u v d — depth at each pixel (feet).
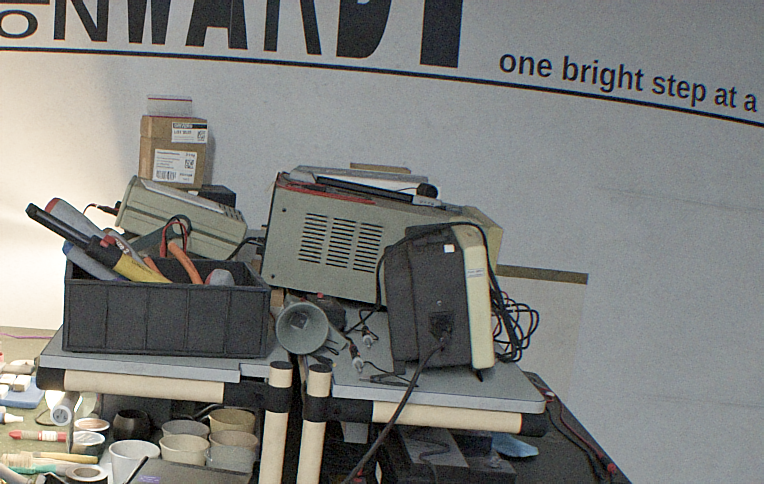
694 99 7.128
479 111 7.401
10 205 8.047
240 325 4.193
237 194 7.817
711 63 7.021
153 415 6.060
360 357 4.476
